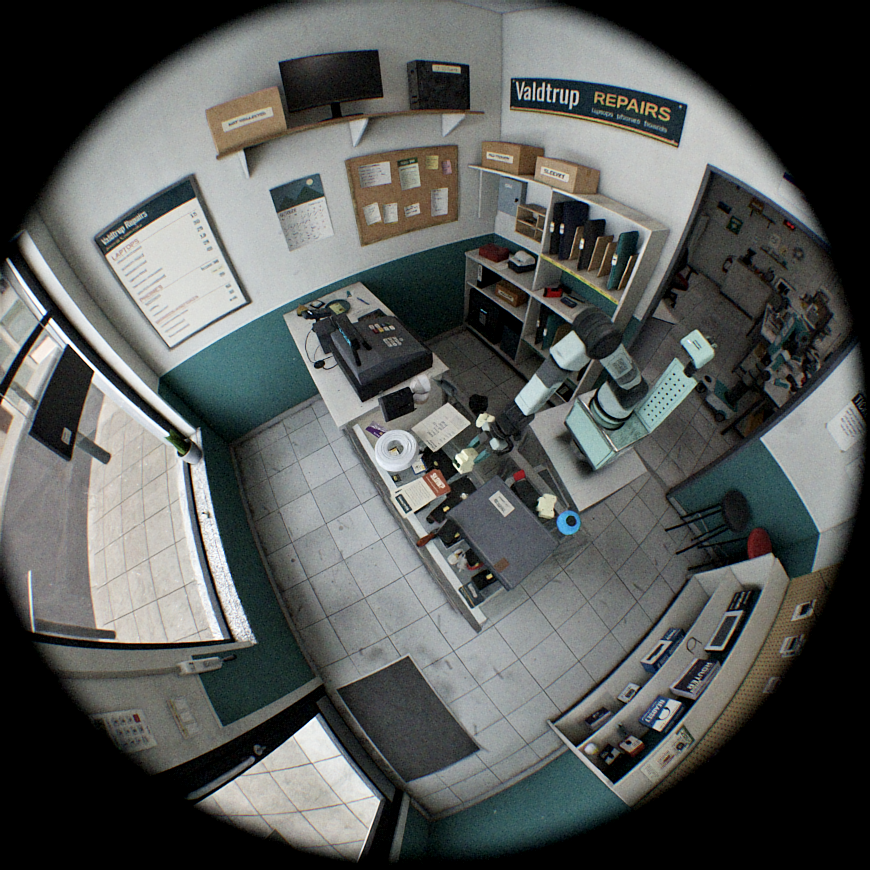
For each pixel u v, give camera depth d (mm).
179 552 1824
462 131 1343
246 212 1173
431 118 1198
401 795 827
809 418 620
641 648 1195
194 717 456
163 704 396
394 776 951
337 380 1423
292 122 907
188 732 377
